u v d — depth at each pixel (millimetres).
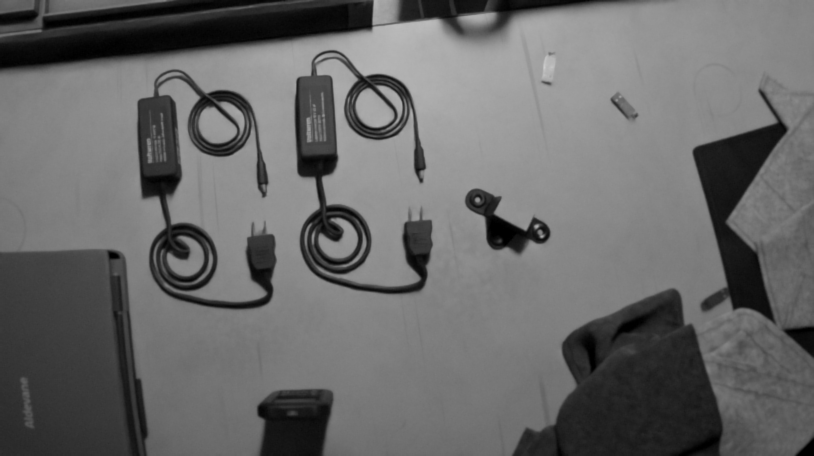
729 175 758
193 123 781
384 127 783
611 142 780
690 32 837
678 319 683
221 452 634
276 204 749
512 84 808
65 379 631
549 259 725
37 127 777
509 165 769
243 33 874
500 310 703
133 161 765
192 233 728
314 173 764
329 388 668
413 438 645
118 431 611
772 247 711
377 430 649
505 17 843
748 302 694
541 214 746
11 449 588
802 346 665
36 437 599
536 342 688
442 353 684
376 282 715
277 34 890
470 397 664
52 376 632
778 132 779
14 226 727
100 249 694
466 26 838
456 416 655
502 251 729
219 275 715
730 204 744
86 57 816
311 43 827
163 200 734
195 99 796
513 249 730
